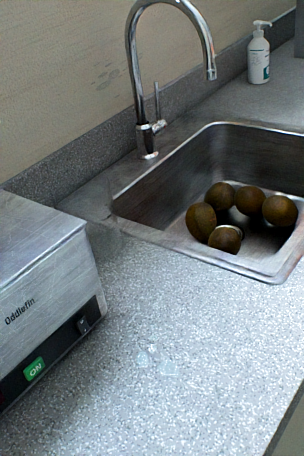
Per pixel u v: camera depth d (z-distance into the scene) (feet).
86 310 2.118
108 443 1.767
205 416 1.808
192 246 2.654
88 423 1.845
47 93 2.991
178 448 1.718
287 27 5.529
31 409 1.929
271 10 5.208
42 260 1.824
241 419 1.779
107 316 2.304
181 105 4.157
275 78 4.670
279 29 5.367
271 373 1.926
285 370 1.929
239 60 4.797
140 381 1.974
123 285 2.472
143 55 3.650
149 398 1.902
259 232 3.594
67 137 3.231
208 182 4.164
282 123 3.818
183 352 2.068
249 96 4.373
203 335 2.132
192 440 1.736
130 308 2.329
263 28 5.041
